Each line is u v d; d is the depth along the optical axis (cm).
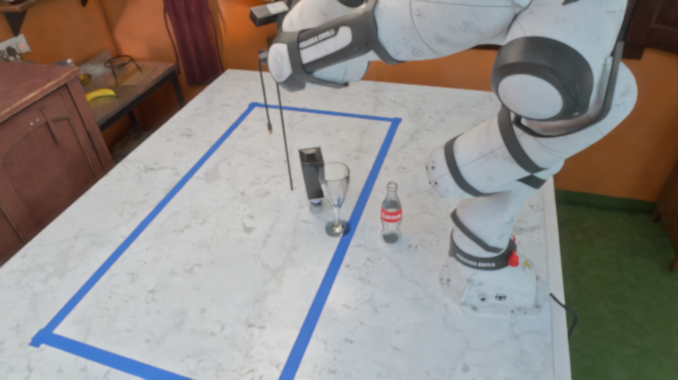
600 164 234.6
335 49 63.9
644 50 196.1
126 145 283.6
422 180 131.5
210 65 261.3
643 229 234.7
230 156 147.1
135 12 261.3
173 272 108.5
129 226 122.6
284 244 114.0
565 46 43.9
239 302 100.4
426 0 53.2
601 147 228.8
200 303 100.8
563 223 241.7
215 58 256.3
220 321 96.7
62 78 129.9
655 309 196.0
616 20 47.2
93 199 133.0
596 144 228.6
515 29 48.6
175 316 98.3
